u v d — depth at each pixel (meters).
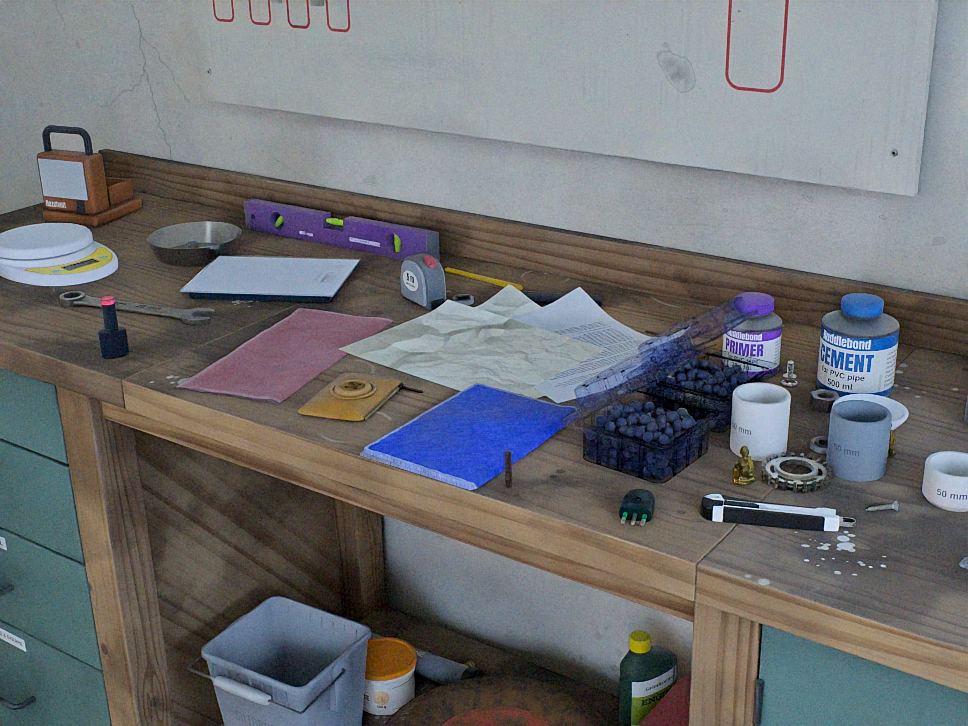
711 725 1.293
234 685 1.910
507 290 1.845
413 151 2.064
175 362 1.668
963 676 1.064
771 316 1.563
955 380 1.558
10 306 1.881
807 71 1.608
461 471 1.351
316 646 2.080
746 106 1.671
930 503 1.281
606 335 1.718
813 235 1.712
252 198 2.215
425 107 1.977
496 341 1.702
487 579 2.288
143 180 2.442
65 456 1.827
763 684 1.232
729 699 1.269
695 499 1.300
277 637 2.115
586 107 1.811
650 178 1.828
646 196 1.841
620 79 1.765
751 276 1.761
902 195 1.625
